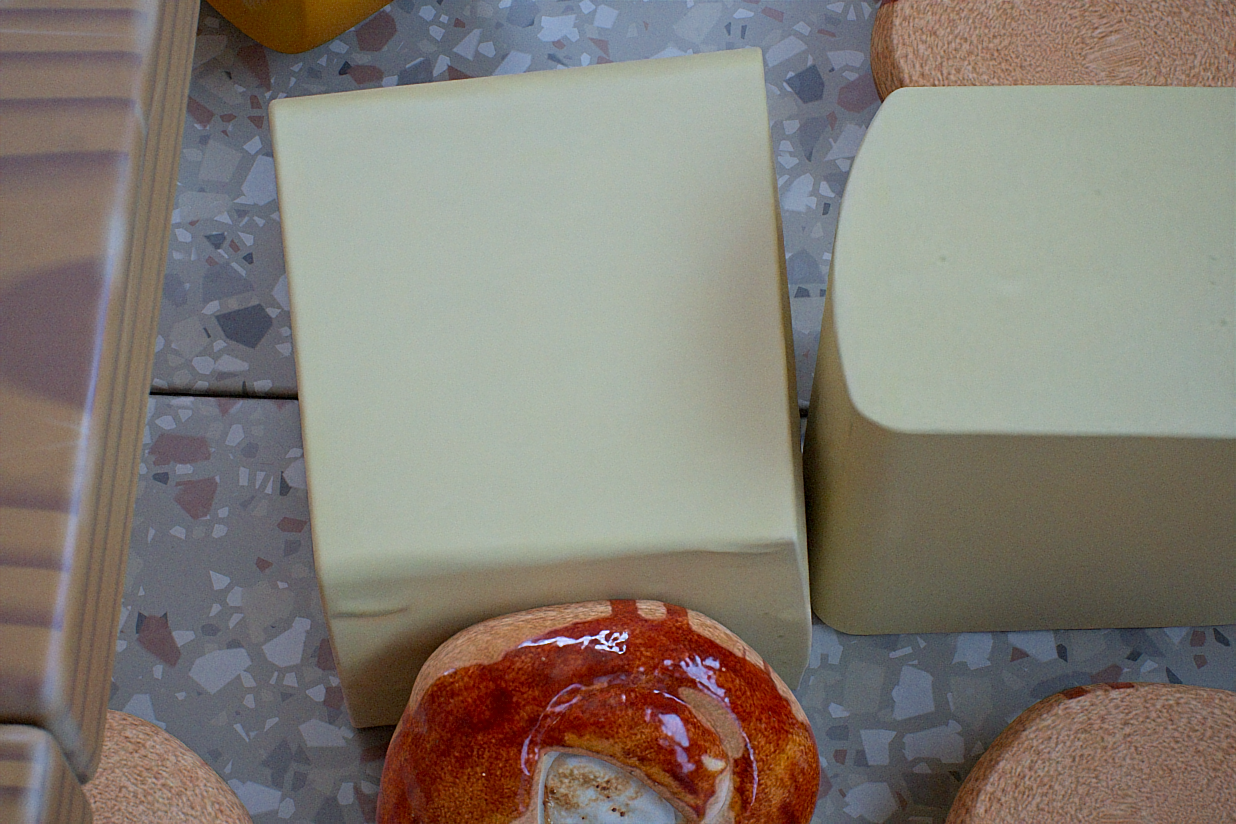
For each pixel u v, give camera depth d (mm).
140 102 426
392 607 775
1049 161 774
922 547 807
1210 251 764
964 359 748
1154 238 765
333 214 815
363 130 827
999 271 758
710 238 809
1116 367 750
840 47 960
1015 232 763
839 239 760
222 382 908
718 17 966
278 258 927
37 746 380
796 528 769
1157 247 764
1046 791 799
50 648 386
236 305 920
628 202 815
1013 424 743
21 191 417
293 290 804
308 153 824
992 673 861
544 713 756
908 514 786
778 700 775
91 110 423
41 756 380
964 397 744
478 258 807
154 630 871
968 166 772
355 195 818
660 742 755
